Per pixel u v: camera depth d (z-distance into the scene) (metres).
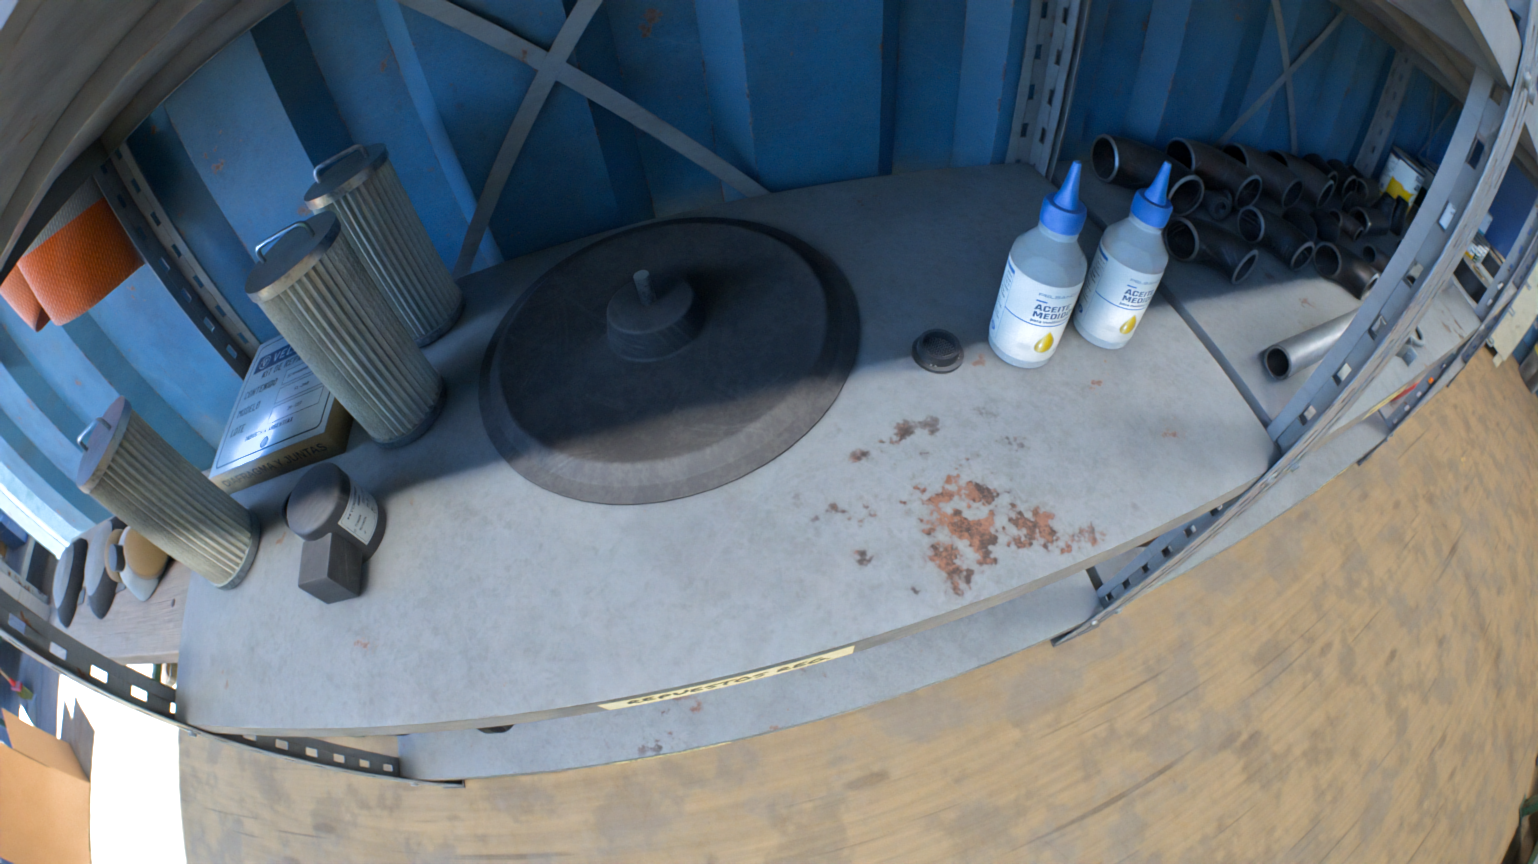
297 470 0.384
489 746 0.585
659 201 0.562
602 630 0.300
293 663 0.283
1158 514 0.313
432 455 0.381
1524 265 0.438
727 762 0.676
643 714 0.612
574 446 0.365
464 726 0.285
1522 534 0.543
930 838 0.593
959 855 0.574
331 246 0.271
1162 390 0.369
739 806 0.640
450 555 0.332
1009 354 0.383
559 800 0.644
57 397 0.337
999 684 0.707
